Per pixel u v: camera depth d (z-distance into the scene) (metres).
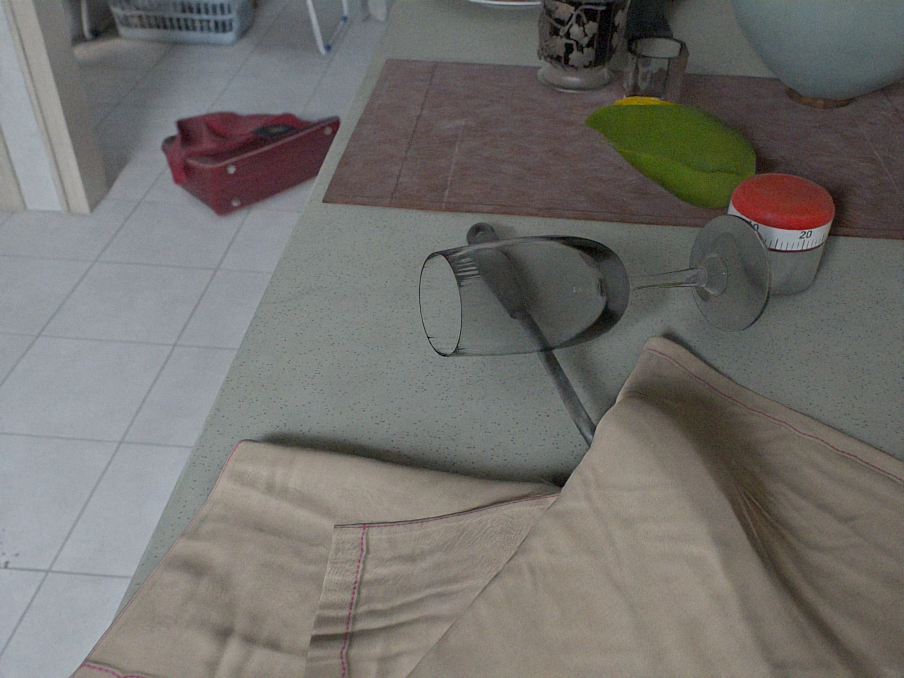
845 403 0.504
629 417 0.395
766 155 0.740
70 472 1.686
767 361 0.532
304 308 0.568
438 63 0.892
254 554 0.410
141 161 2.678
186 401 1.845
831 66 0.741
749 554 0.374
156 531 0.426
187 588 0.397
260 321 0.557
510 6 1.025
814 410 0.499
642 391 0.473
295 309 0.567
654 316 0.566
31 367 1.924
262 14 3.723
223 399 0.500
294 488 0.434
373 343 0.541
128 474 1.683
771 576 0.378
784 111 0.811
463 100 0.822
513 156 0.734
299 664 0.367
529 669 0.352
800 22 0.721
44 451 1.728
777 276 0.574
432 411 0.494
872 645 0.374
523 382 0.514
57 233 2.351
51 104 2.246
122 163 2.666
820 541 0.423
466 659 0.345
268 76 3.208
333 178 0.700
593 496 0.377
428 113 0.798
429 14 1.014
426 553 0.403
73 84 2.301
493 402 0.500
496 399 0.502
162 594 0.395
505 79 0.862
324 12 3.756
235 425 0.483
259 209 2.466
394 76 0.864
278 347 0.537
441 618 0.369
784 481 0.453
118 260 2.255
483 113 0.800
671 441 0.392
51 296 2.129
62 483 1.664
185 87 3.117
